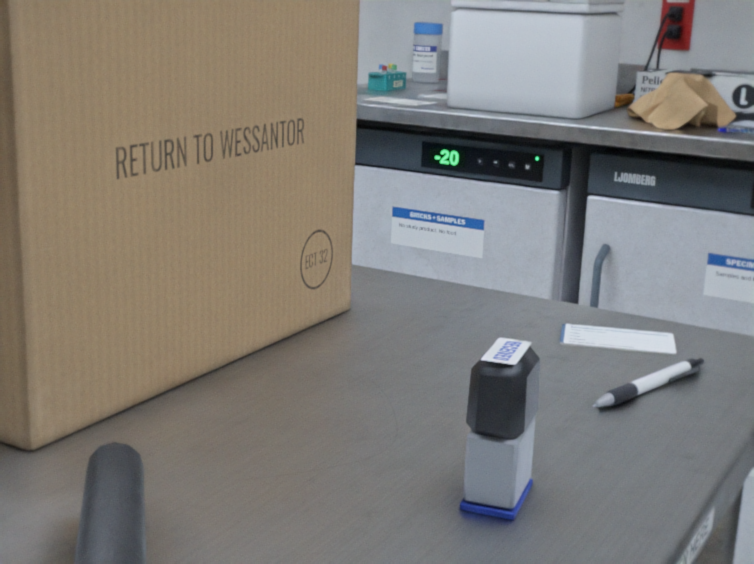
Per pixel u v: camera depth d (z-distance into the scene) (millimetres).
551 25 1991
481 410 585
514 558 555
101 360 691
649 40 2466
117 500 504
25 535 560
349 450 673
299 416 722
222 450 667
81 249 661
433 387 782
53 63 619
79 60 635
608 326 937
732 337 920
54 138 628
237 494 611
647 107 1998
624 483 643
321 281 906
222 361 804
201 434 688
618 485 640
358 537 570
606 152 2013
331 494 615
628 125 1954
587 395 778
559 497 622
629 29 2483
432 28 2562
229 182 776
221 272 784
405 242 2224
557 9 1980
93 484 525
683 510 613
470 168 2116
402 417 727
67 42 626
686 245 1947
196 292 764
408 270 2235
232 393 757
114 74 662
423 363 830
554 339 897
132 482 529
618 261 2014
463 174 2130
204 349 782
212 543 558
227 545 557
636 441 703
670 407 762
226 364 812
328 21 853
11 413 654
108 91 659
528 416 593
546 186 2052
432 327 916
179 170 727
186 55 716
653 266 1984
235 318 808
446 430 709
